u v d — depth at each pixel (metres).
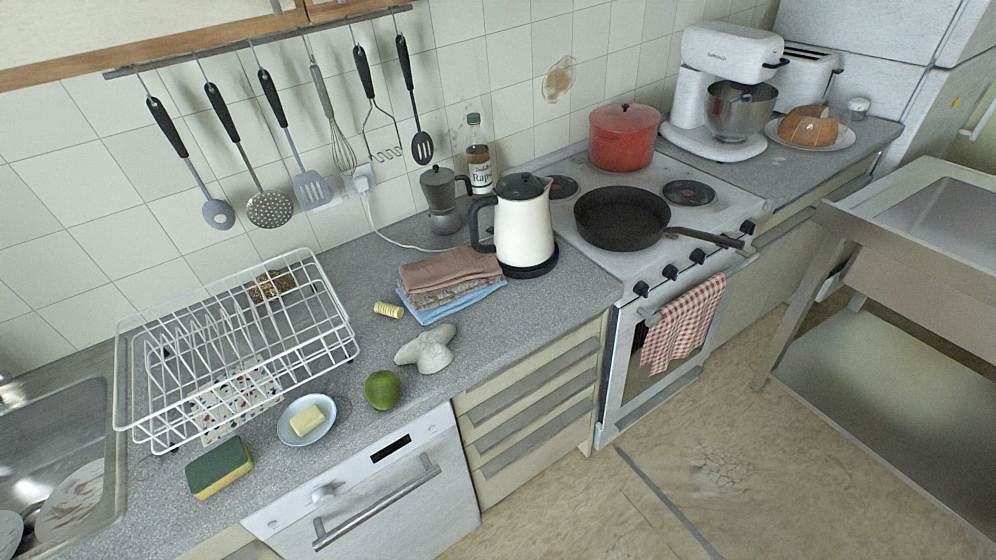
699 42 1.392
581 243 1.205
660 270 1.164
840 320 1.882
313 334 1.047
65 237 0.944
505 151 1.445
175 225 1.044
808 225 1.643
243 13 0.648
